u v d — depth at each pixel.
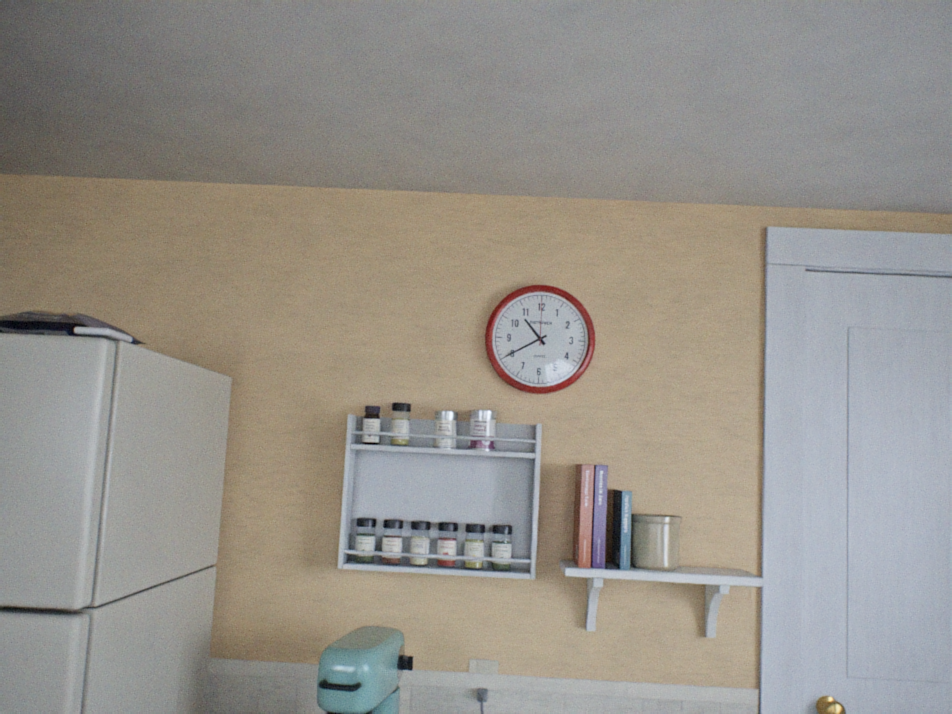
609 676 2.141
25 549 1.450
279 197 2.293
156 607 1.771
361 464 2.205
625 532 2.020
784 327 2.210
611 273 2.253
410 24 1.411
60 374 1.482
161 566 1.787
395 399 2.228
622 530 2.021
